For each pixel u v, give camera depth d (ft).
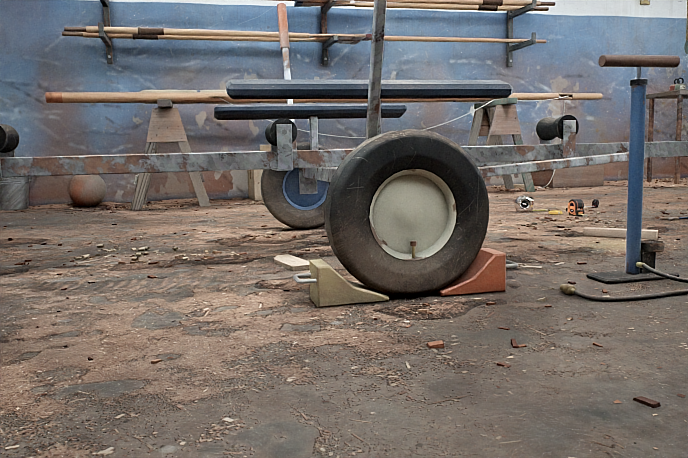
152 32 14.352
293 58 16.269
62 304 4.926
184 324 4.248
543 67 18.023
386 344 3.695
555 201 12.952
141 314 4.549
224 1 15.690
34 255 7.486
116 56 15.231
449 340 3.740
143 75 15.431
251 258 6.864
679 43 19.028
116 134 15.438
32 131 14.973
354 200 4.573
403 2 15.752
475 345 3.632
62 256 7.353
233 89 5.099
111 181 15.535
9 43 14.637
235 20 15.807
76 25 14.937
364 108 8.372
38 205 15.196
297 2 15.497
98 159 6.321
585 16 18.158
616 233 7.682
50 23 14.797
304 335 3.920
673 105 19.230
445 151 4.706
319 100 14.648
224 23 15.751
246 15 15.858
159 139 13.510
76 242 8.549
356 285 4.793
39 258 7.249
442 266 4.802
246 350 3.650
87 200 14.518
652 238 7.475
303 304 4.721
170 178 15.869
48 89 14.950
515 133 15.537
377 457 2.336
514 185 17.287
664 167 19.413
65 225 10.772
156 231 9.567
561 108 18.314
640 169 5.183
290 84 5.228
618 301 4.564
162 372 3.316
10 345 3.871
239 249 7.537
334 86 5.310
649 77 18.912
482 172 5.917
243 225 10.068
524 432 2.509
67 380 3.233
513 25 17.648
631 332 3.804
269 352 3.603
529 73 17.939
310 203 9.271
